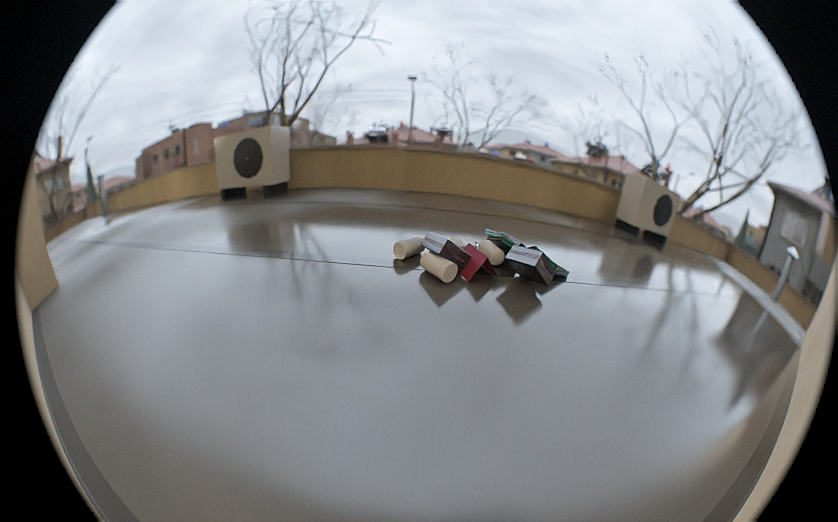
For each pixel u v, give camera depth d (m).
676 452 0.211
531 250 0.725
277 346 0.452
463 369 0.464
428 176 2.430
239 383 0.344
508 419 0.359
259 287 0.639
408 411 0.367
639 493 0.175
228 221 1.235
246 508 0.155
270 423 0.294
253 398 0.326
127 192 2.140
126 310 0.374
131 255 0.686
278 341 0.465
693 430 0.235
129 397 0.185
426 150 2.260
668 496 0.139
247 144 1.705
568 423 0.340
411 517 0.206
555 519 0.185
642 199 1.898
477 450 0.307
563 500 0.211
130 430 0.134
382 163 2.362
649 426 0.291
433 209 1.728
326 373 0.416
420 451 0.302
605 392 0.394
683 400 0.319
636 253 1.437
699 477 0.130
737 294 0.993
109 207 2.185
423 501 0.229
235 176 1.858
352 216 1.403
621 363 0.468
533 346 0.533
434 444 0.315
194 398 0.275
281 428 0.293
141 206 2.174
